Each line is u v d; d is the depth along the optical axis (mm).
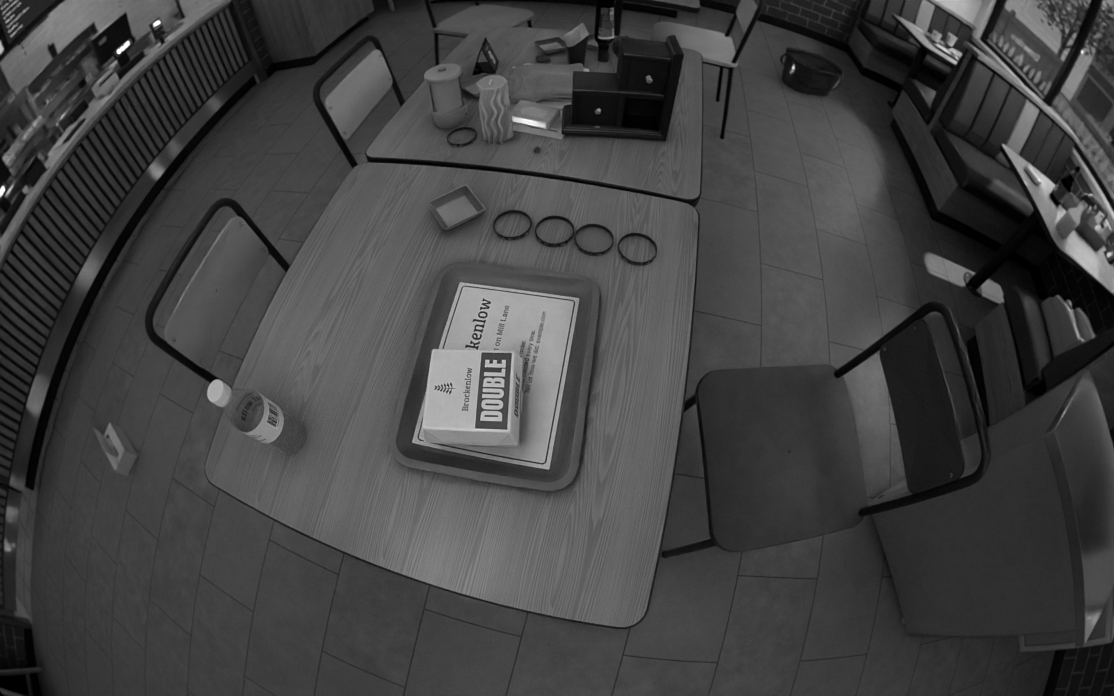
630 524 572
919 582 953
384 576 1157
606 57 1096
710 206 1850
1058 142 1240
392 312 719
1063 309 958
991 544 669
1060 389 658
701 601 1140
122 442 1188
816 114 2314
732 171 1971
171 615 946
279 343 689
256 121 2286
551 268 762
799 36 3010
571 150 909
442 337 695
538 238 783
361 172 886
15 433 886
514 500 586
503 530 566
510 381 577
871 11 2402
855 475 869
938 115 1734
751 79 2452
